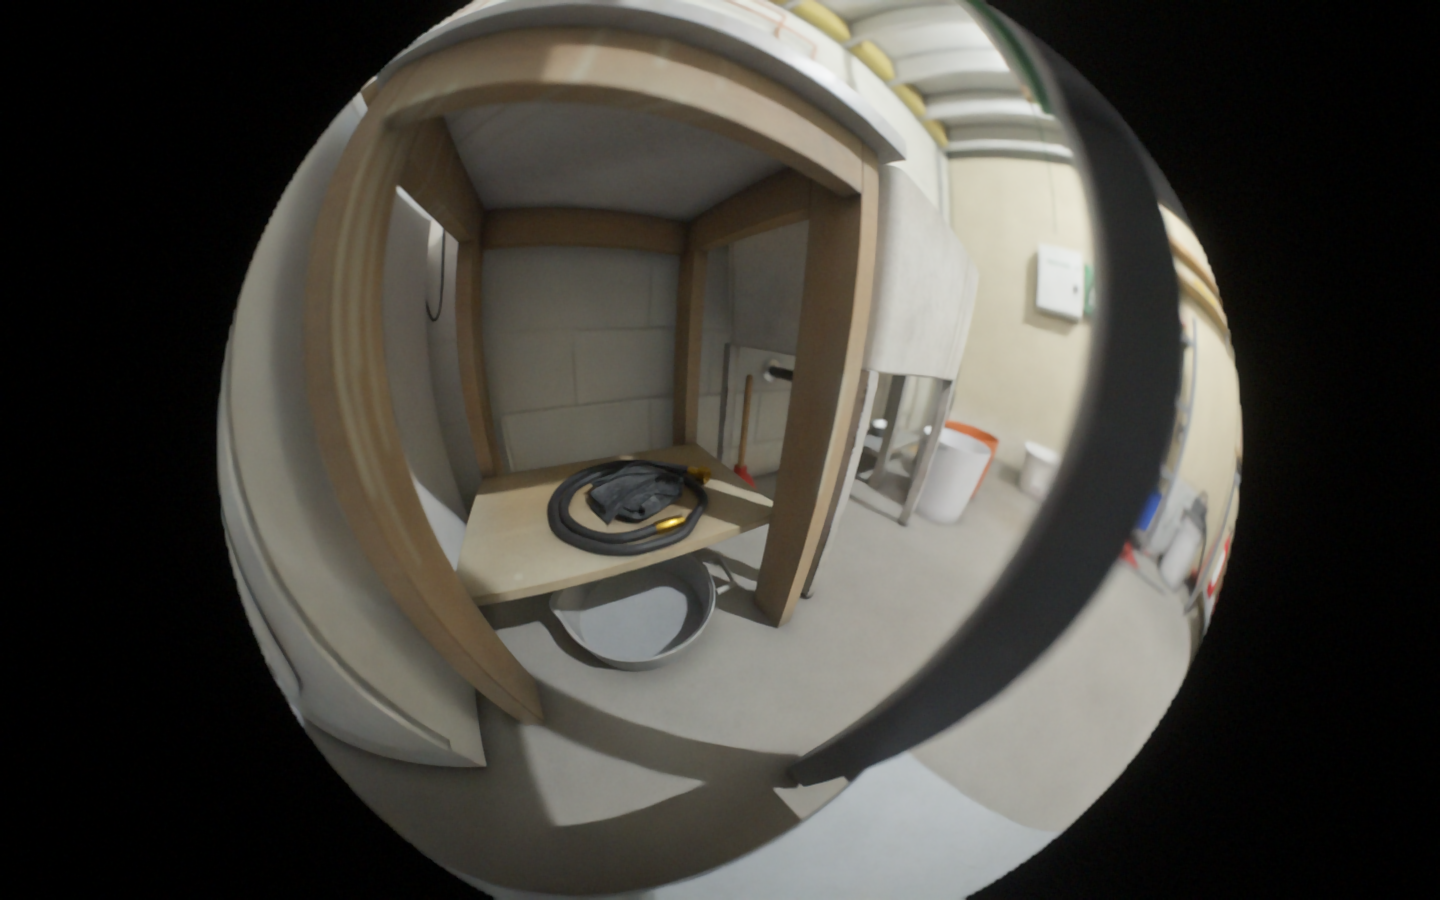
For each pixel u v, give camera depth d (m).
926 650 0.448
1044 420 1.220
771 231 0.493
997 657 0.077
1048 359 1.126
